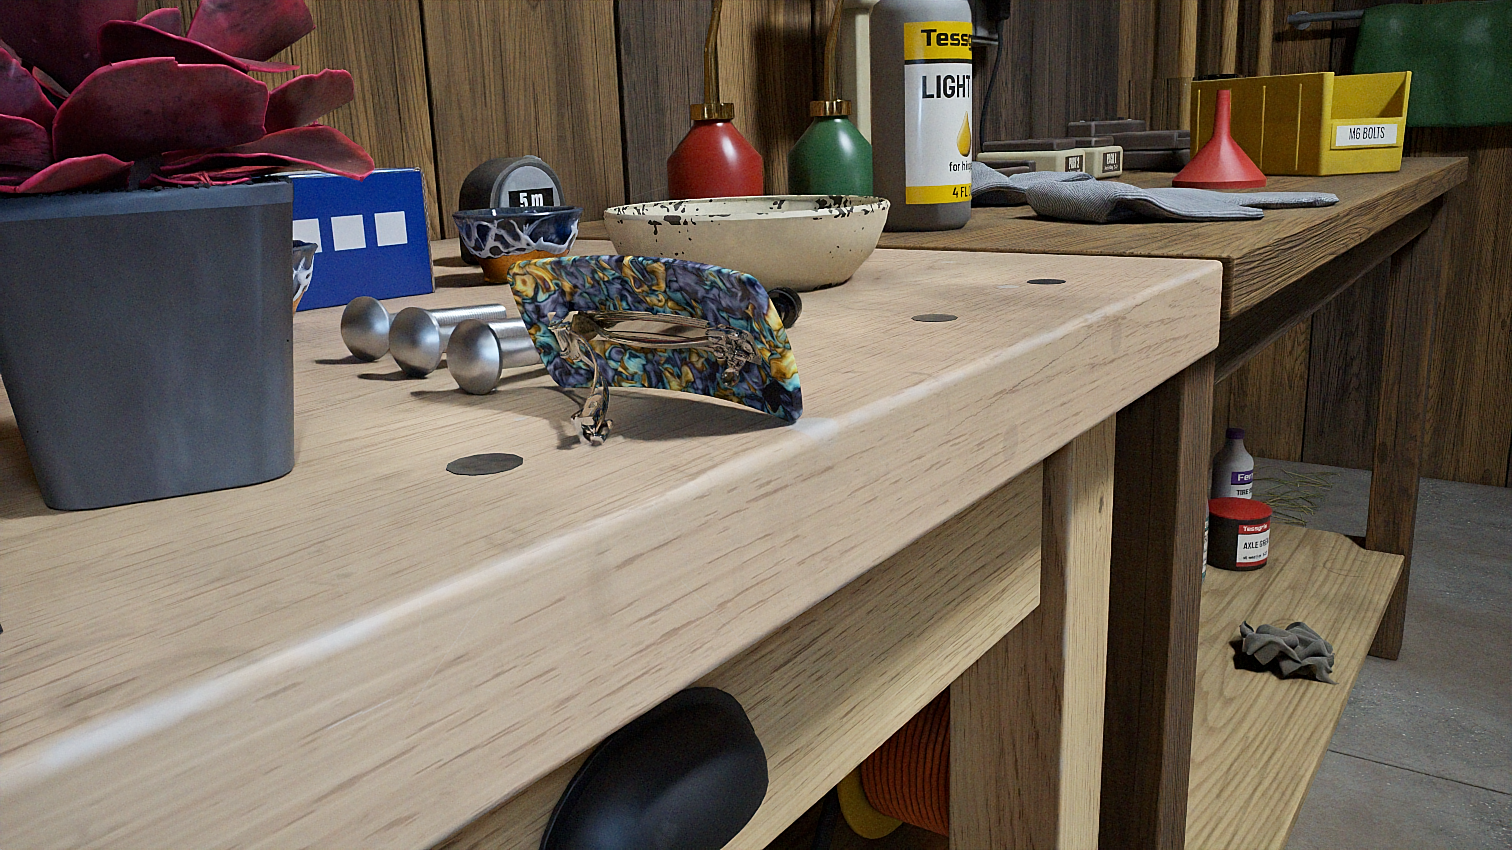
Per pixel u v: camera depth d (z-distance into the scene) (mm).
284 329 268
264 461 271
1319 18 2879
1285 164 1449
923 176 840
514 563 219
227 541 233
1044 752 639
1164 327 547
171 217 246
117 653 182
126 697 167
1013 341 414
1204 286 598
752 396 320
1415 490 1960
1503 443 2911
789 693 412
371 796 197
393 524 240
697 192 1004
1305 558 1992
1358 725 1821
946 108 831
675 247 543
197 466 264
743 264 540
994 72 1647
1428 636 2118
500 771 221
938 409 358
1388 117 1461
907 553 475
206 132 257
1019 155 1396
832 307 509
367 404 353
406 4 907
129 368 251
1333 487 2987
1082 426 468
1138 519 714
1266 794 1303
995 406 394
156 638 187
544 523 237
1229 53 2554
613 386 358
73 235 239
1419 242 1870
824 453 306
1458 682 1942
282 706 180
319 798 188
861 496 325
